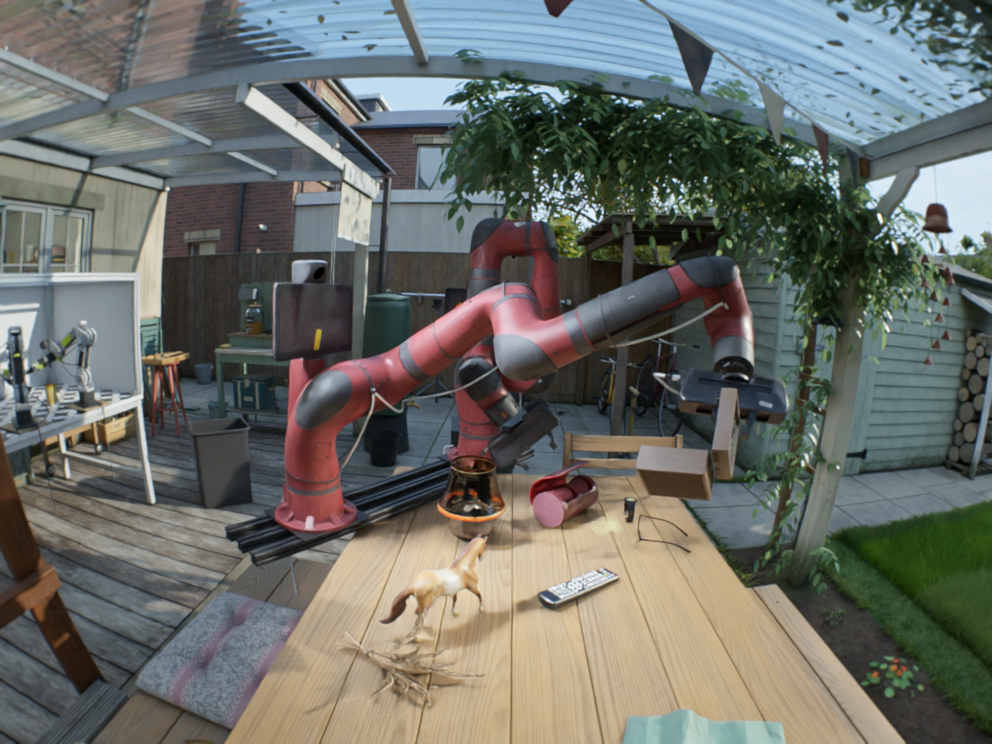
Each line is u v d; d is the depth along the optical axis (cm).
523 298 98.4
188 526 226.7
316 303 103.2
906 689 105.6
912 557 186.1
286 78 173.0
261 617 102.6
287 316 95.4
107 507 222.6
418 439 434.1
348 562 97.7
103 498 231.9
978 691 90.7
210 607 100.9
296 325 98.2
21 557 79.6
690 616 80.7
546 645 74.5
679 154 187.9
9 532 77.0
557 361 90.0
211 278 599.5
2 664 86.4
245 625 96.7
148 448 331.7
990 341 283.0
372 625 76.8
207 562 196.8
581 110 163.3
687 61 89.1
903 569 178.5
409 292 595.4
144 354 407.9
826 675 84.7
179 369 596.3
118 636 126.6
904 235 150.8
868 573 192.4
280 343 94.4
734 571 212.4
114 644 121.5
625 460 163.5
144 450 235.3
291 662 63.1
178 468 303.9
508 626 79.9
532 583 95.1
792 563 199.8
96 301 227.0
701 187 163.2
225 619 97.8
